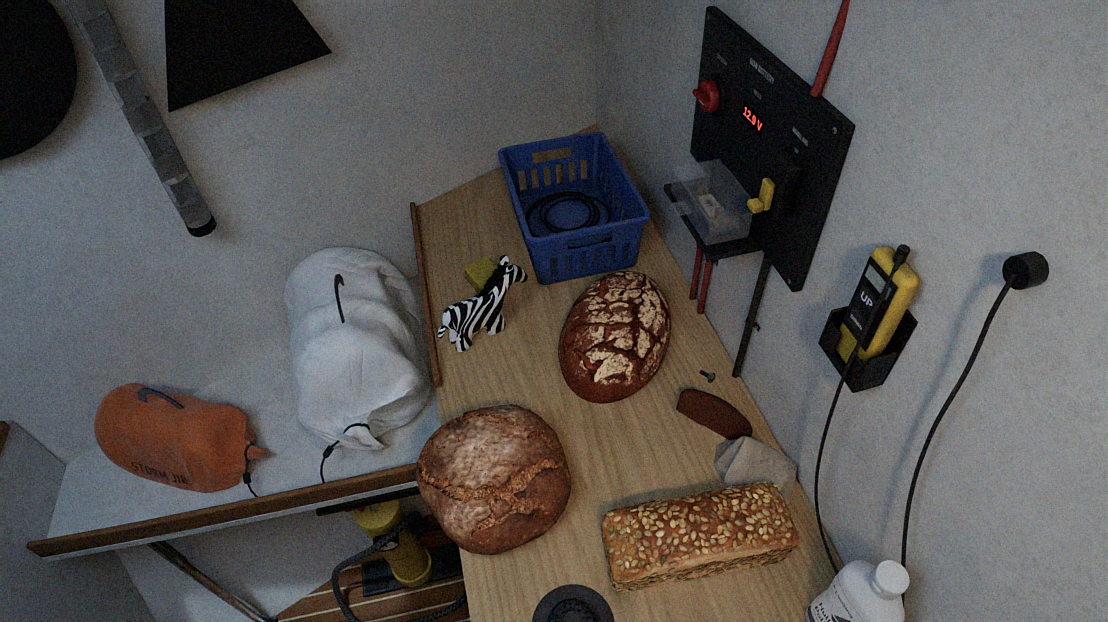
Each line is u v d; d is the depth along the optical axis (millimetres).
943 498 609
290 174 1214
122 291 1117
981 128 475
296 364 1130
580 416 1034
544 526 852
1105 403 408
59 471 1193
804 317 826
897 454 676
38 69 801
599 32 1474
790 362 890
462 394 1076
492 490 837
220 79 979
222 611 1493
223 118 1068
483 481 835
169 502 1157
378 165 1335
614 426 1017
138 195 1043
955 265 537
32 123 832
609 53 1433
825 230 734
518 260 1312
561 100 1568
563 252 1193
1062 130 403
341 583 1638
